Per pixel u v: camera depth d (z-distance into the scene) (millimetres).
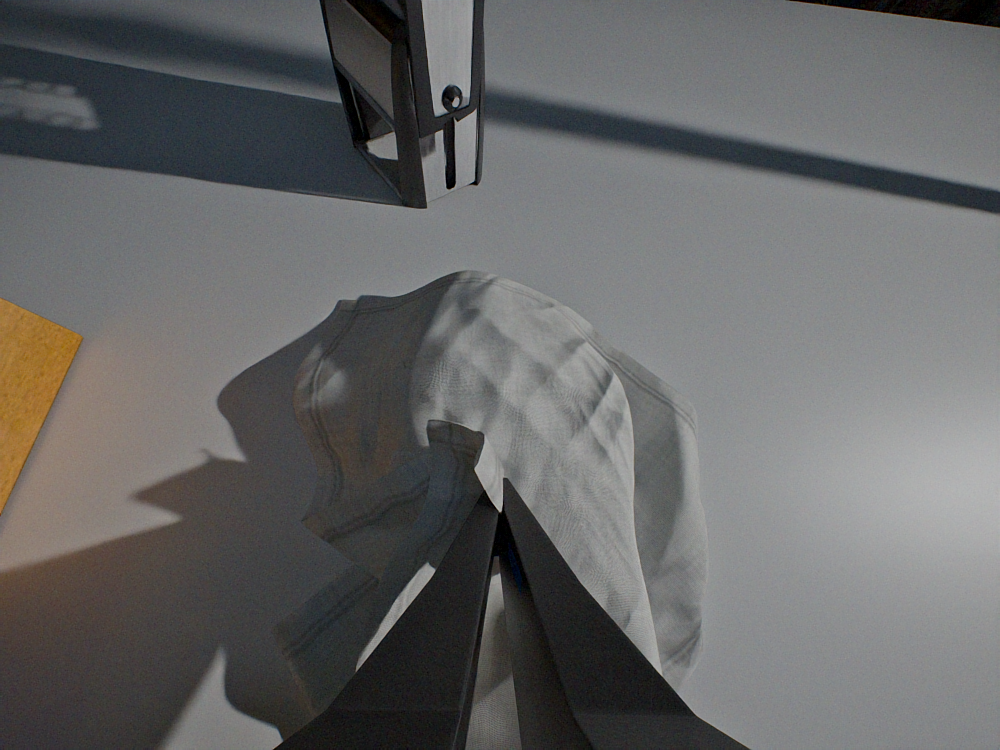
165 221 169
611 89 248
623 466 111
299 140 199
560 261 181
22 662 102
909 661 123
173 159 185
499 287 139
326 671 102
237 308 154
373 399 112
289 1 255
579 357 120
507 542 80
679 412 144
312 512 120
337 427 119
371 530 104
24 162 175
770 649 121
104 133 188
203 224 170
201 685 104
